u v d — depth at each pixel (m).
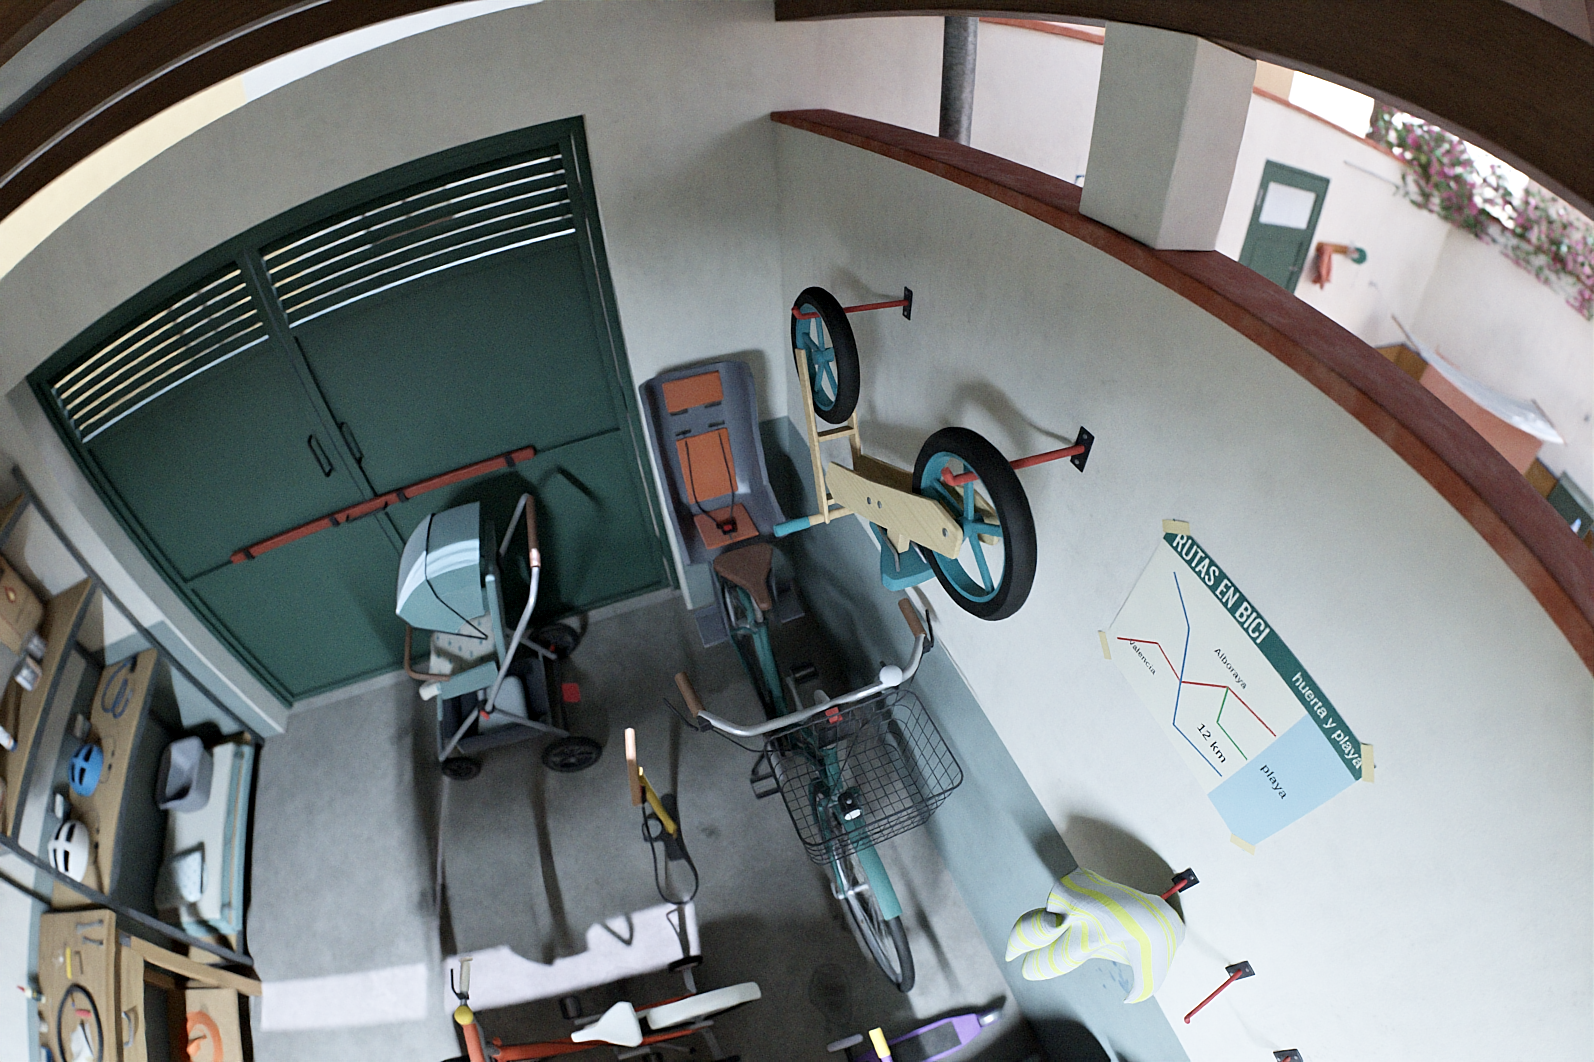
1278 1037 0.608
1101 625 0.943
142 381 1.255
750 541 2.013
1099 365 0.780
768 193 1.693
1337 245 2.744
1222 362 0.581
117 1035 0.683
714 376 1.908
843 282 1.492
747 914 1.958
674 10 1.196
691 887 2.025
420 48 1.010
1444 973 0.340
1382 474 0.422
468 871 2.019
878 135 1.124
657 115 1.405
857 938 1.889
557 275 1.788
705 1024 1.509
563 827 2.172
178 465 1.518
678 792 2.285
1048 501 0.996
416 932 1.823
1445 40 0.178
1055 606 1.059
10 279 0.633
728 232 1.742
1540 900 0.235
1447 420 0.392
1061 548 0.997
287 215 1.217
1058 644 1.079
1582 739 0.218
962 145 1.064
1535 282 2.411
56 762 1.158
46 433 1.039
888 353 1.391
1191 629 0.744
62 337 0.879
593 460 2.349
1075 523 0.942
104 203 0.755
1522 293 2.600
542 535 2.499
